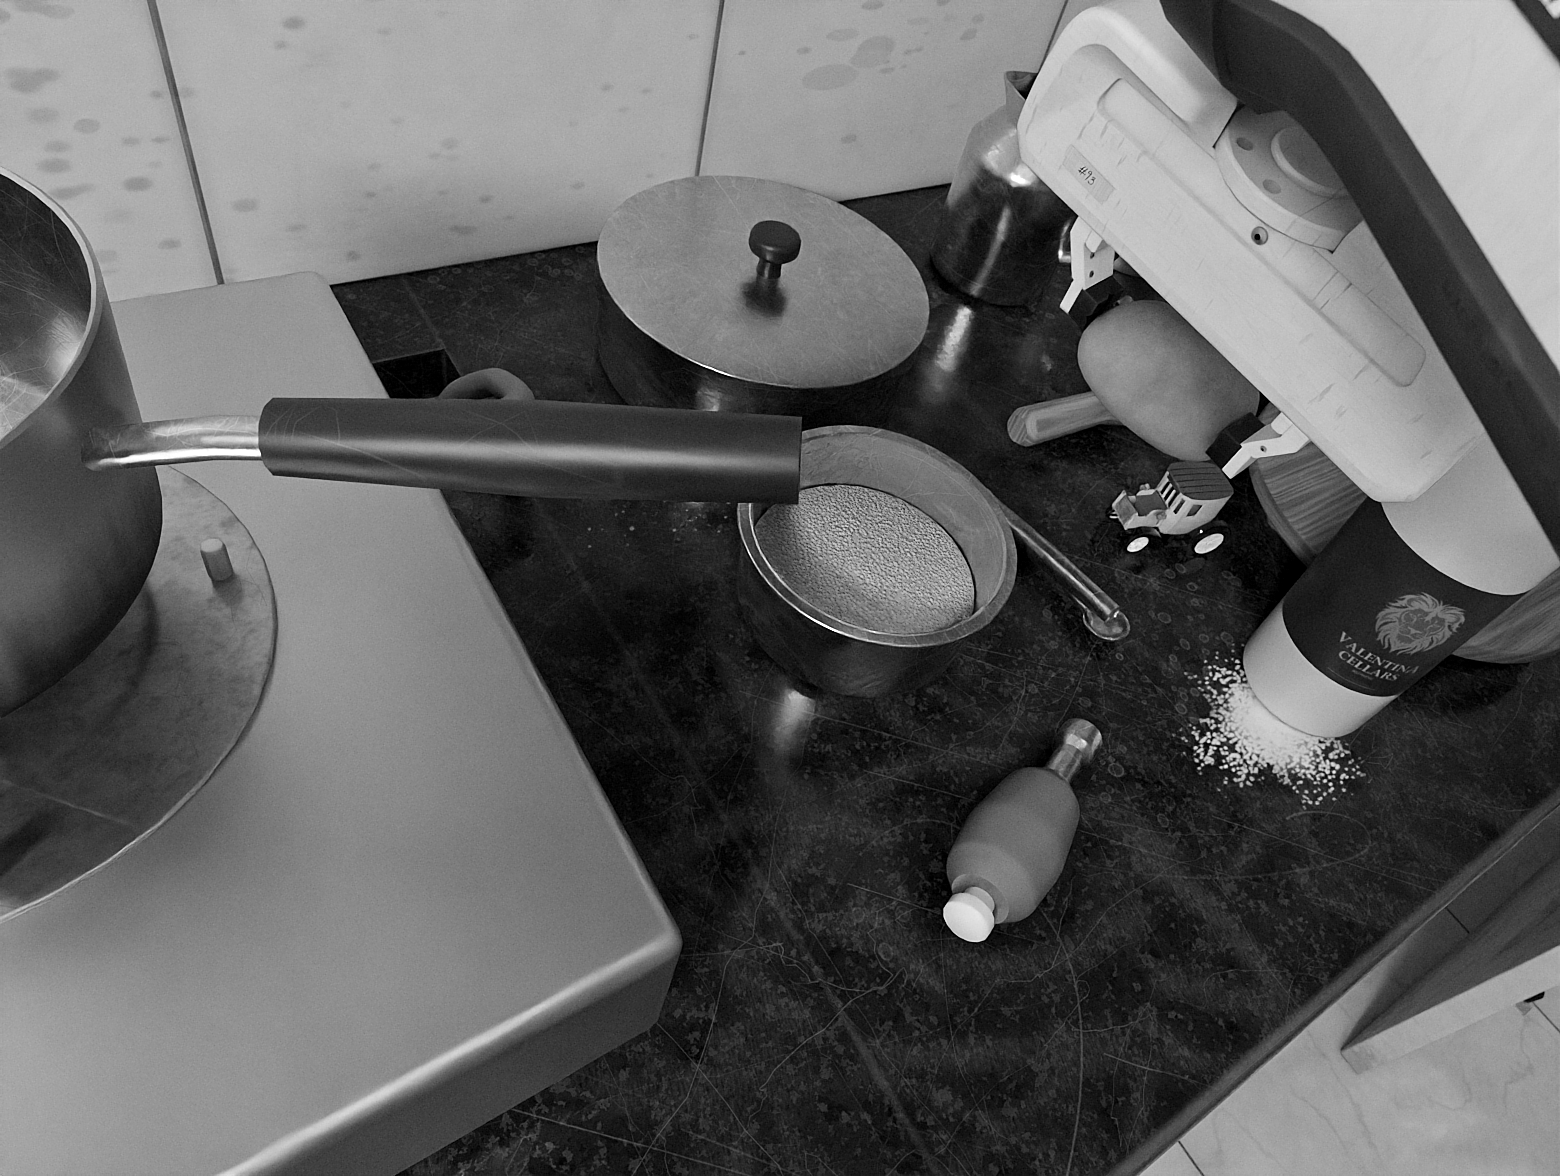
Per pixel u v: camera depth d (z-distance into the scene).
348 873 0.323
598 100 0.634
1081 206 0.400
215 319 0.453
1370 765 0.577
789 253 0.600
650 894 0.341
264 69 0.520
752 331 0.585
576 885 0.336
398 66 0.555
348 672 0.364
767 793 0.484
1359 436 0.356
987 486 0.648
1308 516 0.642
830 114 0.741
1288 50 0.160
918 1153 0.404
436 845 0.334
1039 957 0.464
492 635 0.386
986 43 0.773
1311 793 0.556
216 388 0.429
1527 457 0.127
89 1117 0.271
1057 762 0.504
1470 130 0.131
